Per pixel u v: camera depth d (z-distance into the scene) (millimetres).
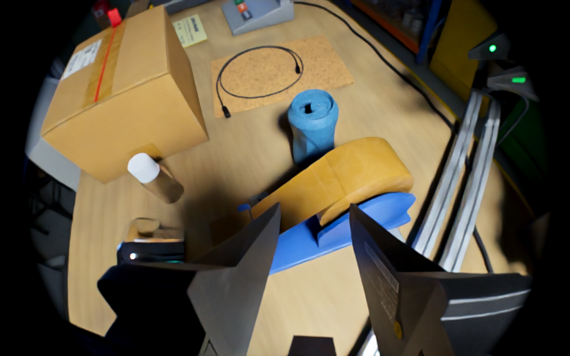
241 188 363
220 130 431
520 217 287
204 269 57
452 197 316
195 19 694
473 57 232
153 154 394
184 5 735
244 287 81
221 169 386
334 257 297
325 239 265
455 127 376
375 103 421
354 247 111
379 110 412
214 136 425
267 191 355
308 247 295
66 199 1491
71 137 302
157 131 360
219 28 641
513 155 1199
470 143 357
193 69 546
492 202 304
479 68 417
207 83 509
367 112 412
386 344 75
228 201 354
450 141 363
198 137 404
